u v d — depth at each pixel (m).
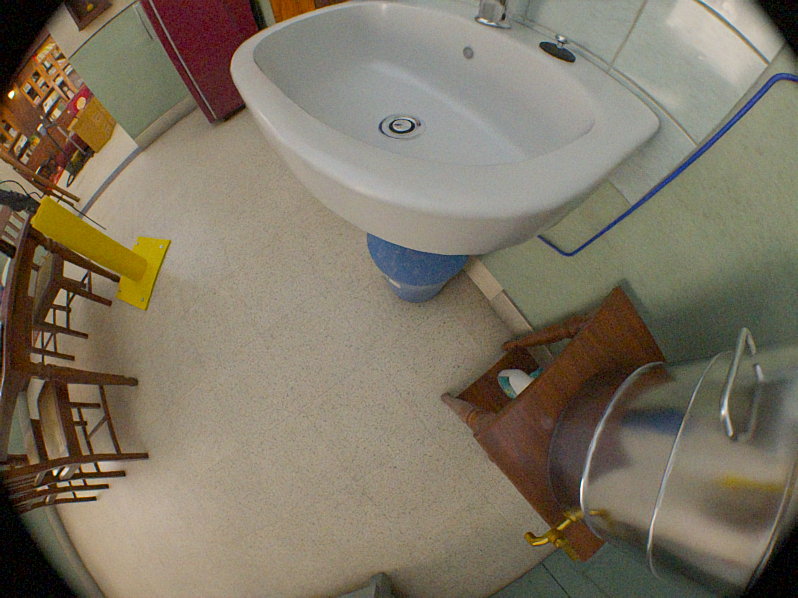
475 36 0.228
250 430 0.805
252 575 0.572
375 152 0.129
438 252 0.157
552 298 0.626
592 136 0.145
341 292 0.978
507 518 0.719
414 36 0.288
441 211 0.120
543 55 0.190
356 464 0.789
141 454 0.666
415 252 0.665
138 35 0.563
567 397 0.313
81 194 1.269
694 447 0.094
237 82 0.167
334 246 1.036
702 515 0.055
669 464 0.107
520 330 0.865
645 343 0.335
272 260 1.015
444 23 0.240
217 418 0.808
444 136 0.317
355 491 0.756
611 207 0.336
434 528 0.712
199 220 1.083
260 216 1.083
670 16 0.076
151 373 0.836
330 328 0.936
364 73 0.357
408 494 0.758
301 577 0.602
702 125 0.134
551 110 0.220
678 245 0.253
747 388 0.073
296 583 0.586
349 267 1.009
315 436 0.815
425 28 0.266
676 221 0.239
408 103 0.340
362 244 1.040
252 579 0.562
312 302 0.964
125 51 0.577
